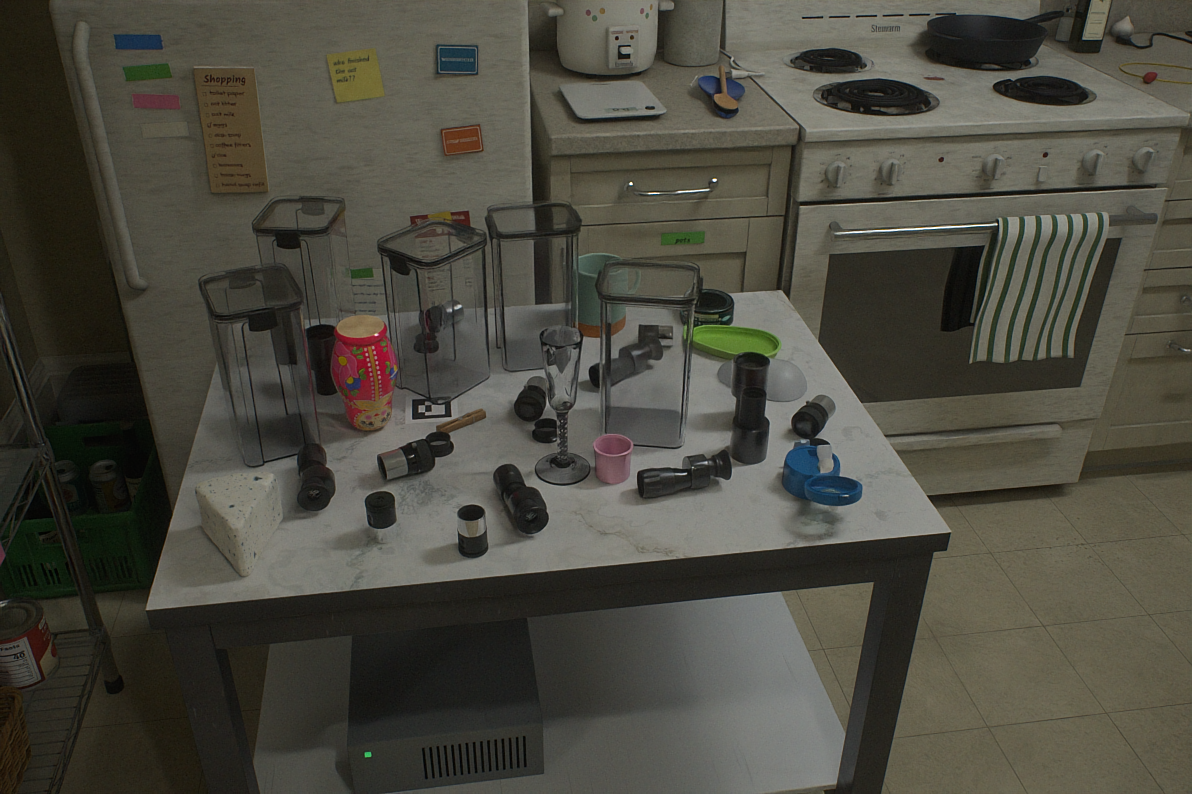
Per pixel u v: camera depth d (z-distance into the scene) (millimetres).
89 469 2604
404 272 1387
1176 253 2262
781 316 1717
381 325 1358
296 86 1689
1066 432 2417
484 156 1792
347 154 1756
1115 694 2008
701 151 1989
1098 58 2412
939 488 2446
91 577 2201
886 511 1281
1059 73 2298
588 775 1554
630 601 1240
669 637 1796
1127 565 2325
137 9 1598
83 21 1595
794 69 2311
